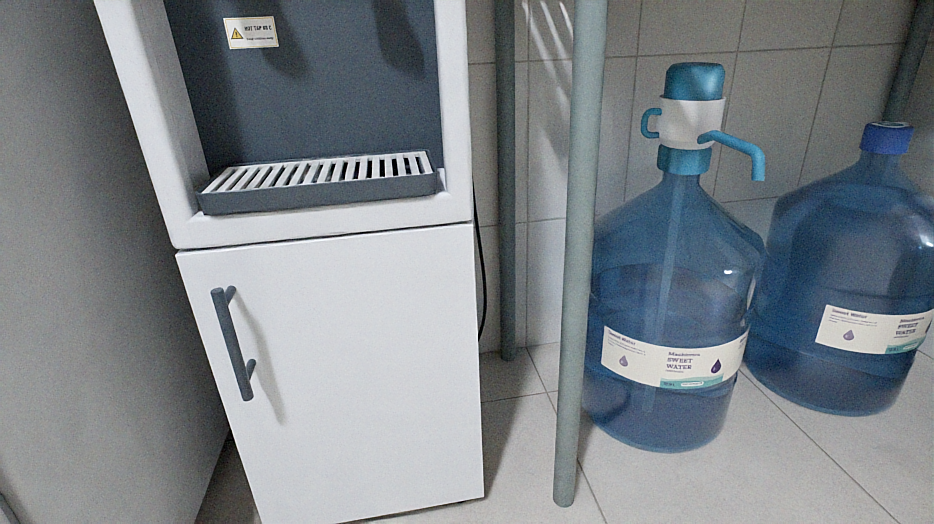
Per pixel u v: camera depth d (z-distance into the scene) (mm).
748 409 891
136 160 627
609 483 761
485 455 820
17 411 401
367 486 667
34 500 409
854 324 790
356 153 591
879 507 707
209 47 519
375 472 659
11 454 391
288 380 576
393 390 608
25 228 430
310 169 538
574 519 708
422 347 590
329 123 571
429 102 581
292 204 487
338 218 508
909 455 787
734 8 866
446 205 523
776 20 888
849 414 871
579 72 475
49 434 432
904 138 754
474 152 890
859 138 1022
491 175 914
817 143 1009
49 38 487
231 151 565
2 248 403
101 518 488
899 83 950
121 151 594
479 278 998
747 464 782
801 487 741
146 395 592
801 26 901
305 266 522
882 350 795
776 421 862
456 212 528
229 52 524
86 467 474
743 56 905
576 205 530
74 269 487
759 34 893
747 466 779
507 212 904
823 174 1043
